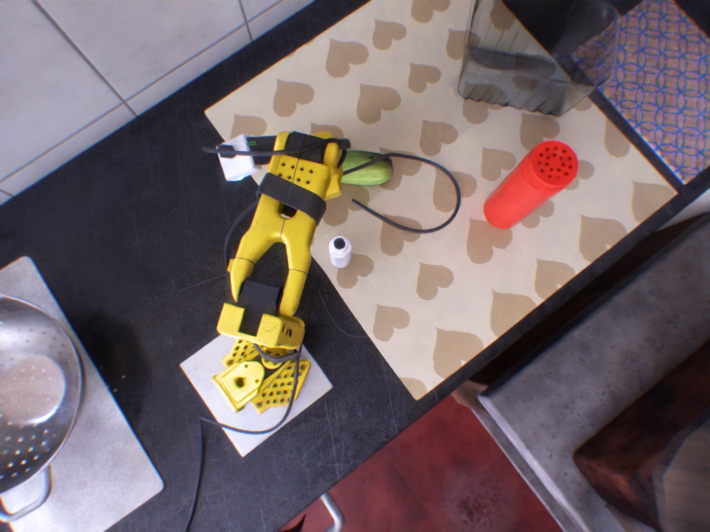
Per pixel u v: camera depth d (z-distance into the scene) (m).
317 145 0.417
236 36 0.686
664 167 0.687
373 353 0.639
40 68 0.532
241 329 0.393
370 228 0.668
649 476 0.677
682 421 0.705
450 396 1.465
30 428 0.610
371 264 0.659
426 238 0.665
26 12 0.472
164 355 0.637
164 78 0.665
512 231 0.668
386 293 0.652
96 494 0.603
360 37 0.717
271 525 0.602
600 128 0.696
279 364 0.555
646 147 0.692
